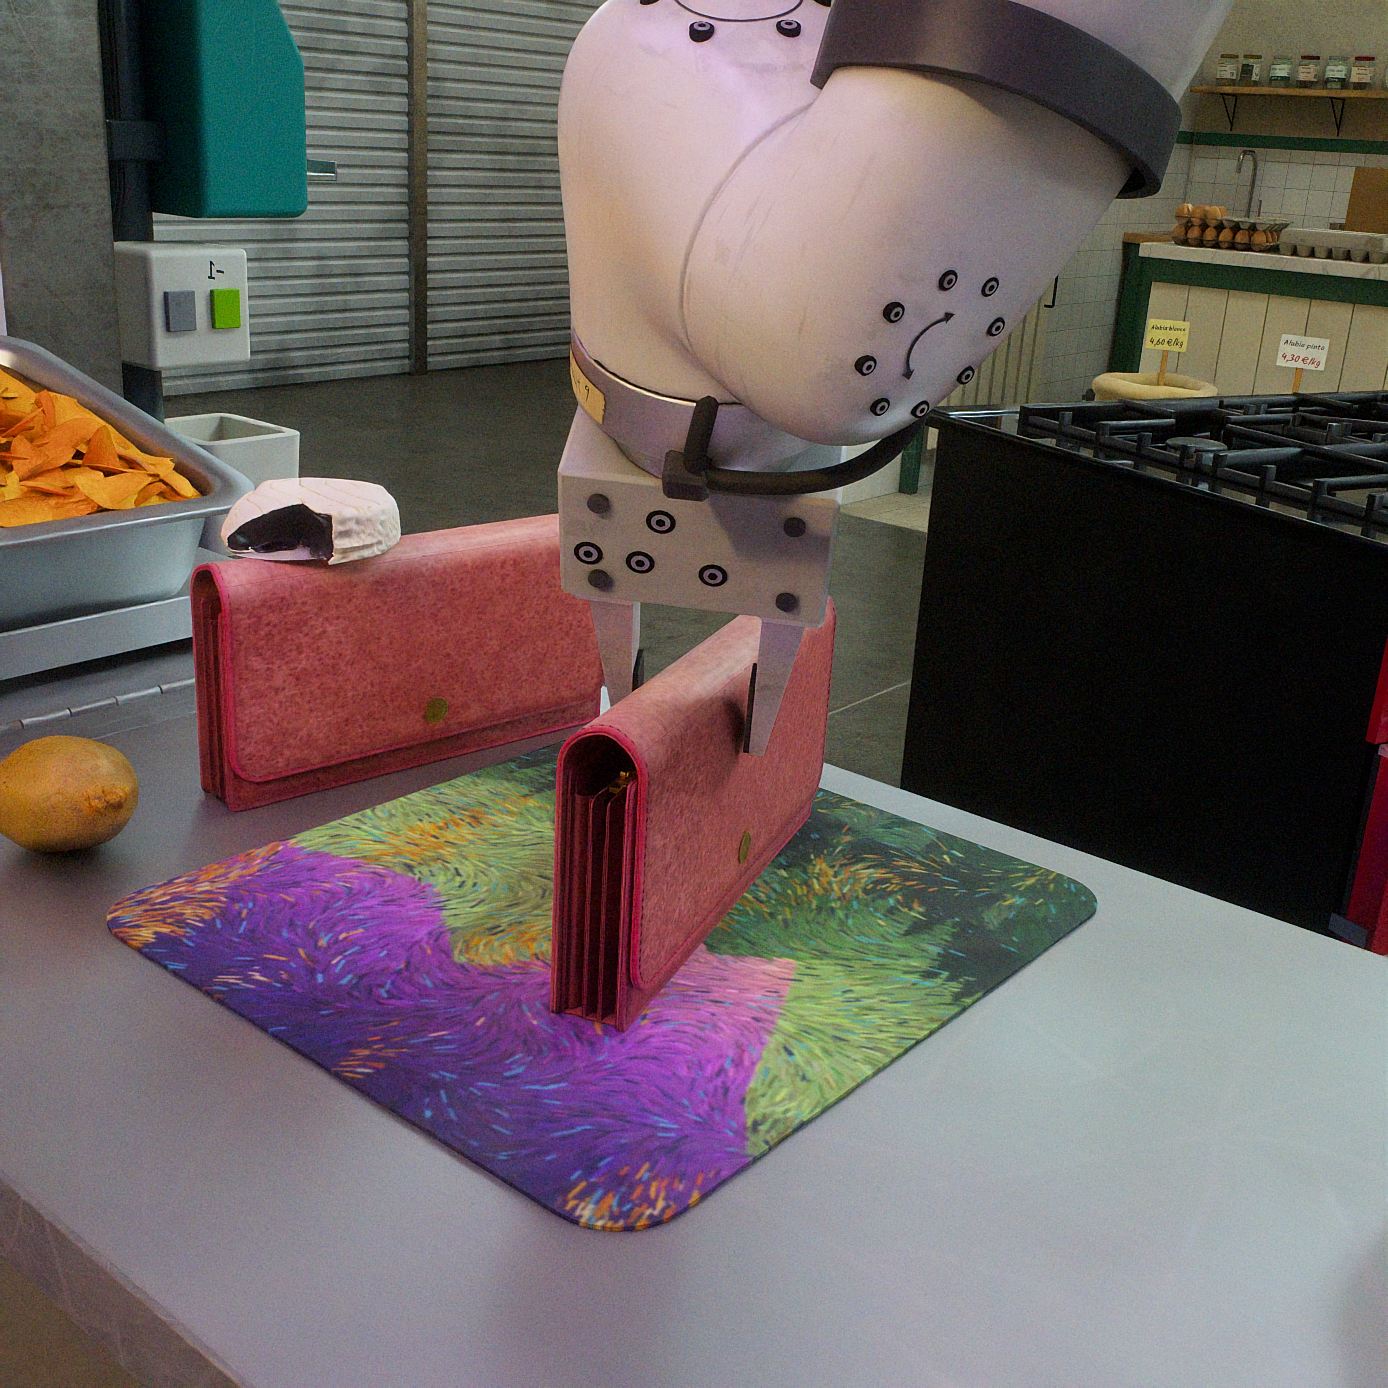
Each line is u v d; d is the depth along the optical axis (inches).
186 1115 17.37
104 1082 17.86
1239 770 52.16
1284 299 178.74
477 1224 15.93
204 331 48.22
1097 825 58.57
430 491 203.81
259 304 264.72
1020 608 61.06
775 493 15.60
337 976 20.20
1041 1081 18.94
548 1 296.32
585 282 15.31
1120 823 57.47
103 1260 15.15
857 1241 16.00
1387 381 173.66
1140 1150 17.73
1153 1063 19.45
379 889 22.52
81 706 28.27
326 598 24.66
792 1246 15.88
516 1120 17.51
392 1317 14.63
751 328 13.16
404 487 205.15
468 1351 14.28
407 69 275.49
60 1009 19.23
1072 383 251.38
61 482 30.65
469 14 282.84
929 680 66.81
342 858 23.39
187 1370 14.38
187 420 55.19
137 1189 16.15
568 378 299.76
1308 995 21.25
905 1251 15.90
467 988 20.10
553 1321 14.70
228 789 24.63
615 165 13.98
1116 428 59.44
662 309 14.32
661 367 15.22
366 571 25.08
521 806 25.51
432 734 26.83
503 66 292.00
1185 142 260.13
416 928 21.51
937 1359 14.51
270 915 21.62
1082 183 12.93
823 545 17.11
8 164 37.69
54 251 39.10
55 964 20.22
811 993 20.46
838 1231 16.13
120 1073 18.04
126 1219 15.71
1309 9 246.68
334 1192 16.27
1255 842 51.90
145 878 22.58
